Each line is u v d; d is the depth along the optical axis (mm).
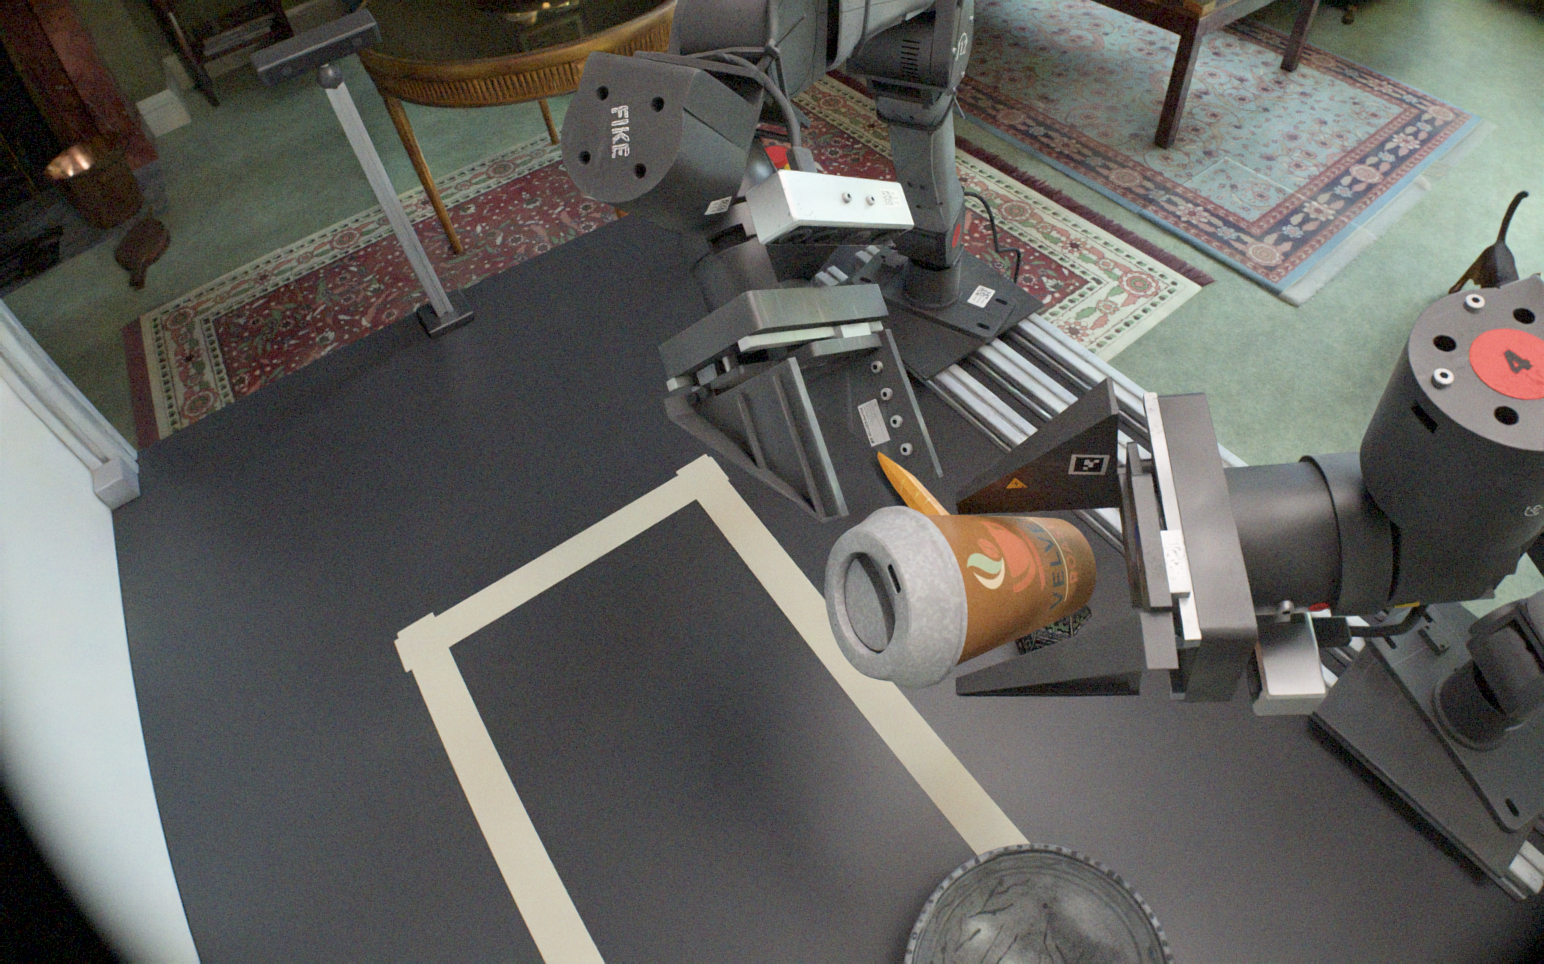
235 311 2141
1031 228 2211
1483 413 204
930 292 910
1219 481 283
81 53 2487
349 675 698
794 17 400
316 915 558
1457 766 559
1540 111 2600
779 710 667
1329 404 1747
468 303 1043
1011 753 633
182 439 902
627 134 332
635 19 1696
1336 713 600
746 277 388
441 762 643
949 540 336
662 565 766
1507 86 2722
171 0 2944
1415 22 3089
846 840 595
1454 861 541
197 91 3192
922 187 774
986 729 648
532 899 570
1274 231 2159
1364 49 2916
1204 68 2807
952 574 320
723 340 363
